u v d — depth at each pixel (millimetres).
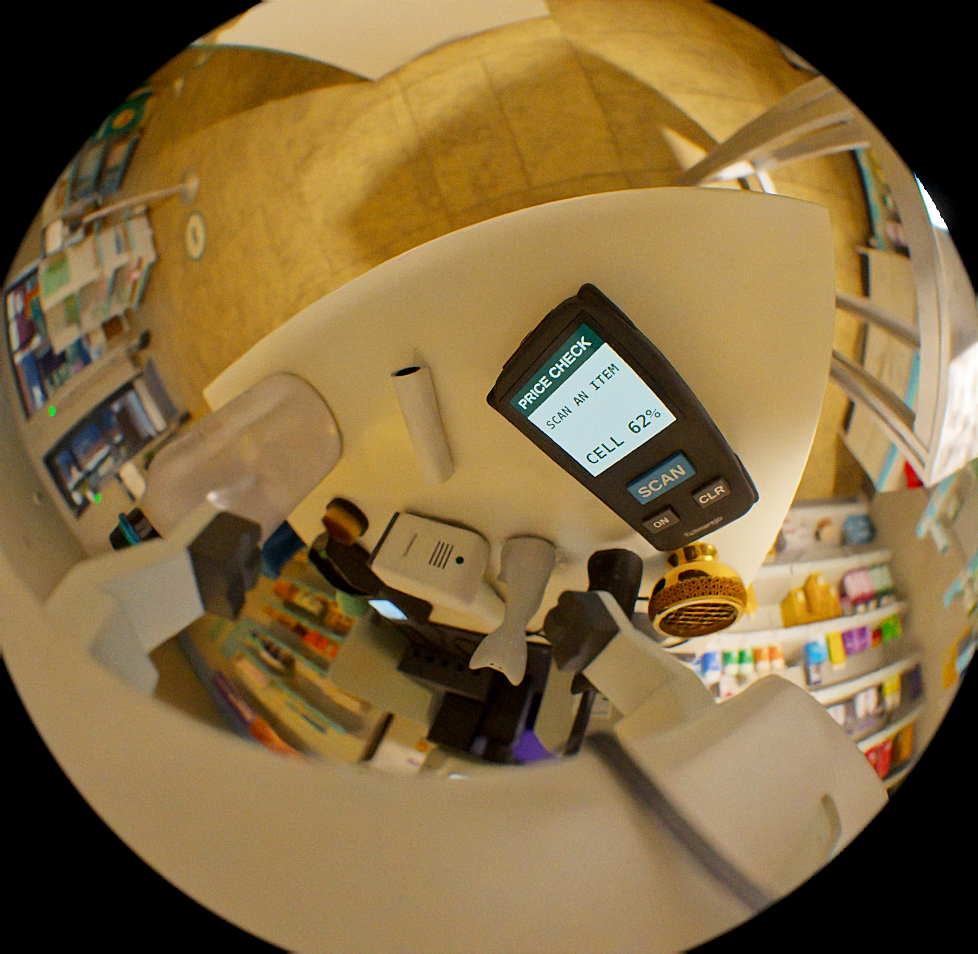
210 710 1626
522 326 144
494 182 721
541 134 568
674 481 138
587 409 134
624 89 366
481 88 473
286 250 1040
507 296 136
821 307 76
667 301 112
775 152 213
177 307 1479
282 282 1163
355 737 1505
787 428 120
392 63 375
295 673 2122
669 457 134
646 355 110
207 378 1901
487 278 133
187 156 580
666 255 99
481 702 468
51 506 1002
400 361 179
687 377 131
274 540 1238
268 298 1245
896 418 136
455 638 458
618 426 134
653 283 110
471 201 783
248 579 53
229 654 2413
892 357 326
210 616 3009
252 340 1472
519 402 143
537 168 656
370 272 146
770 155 237
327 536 334
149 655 1466
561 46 285
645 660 59
